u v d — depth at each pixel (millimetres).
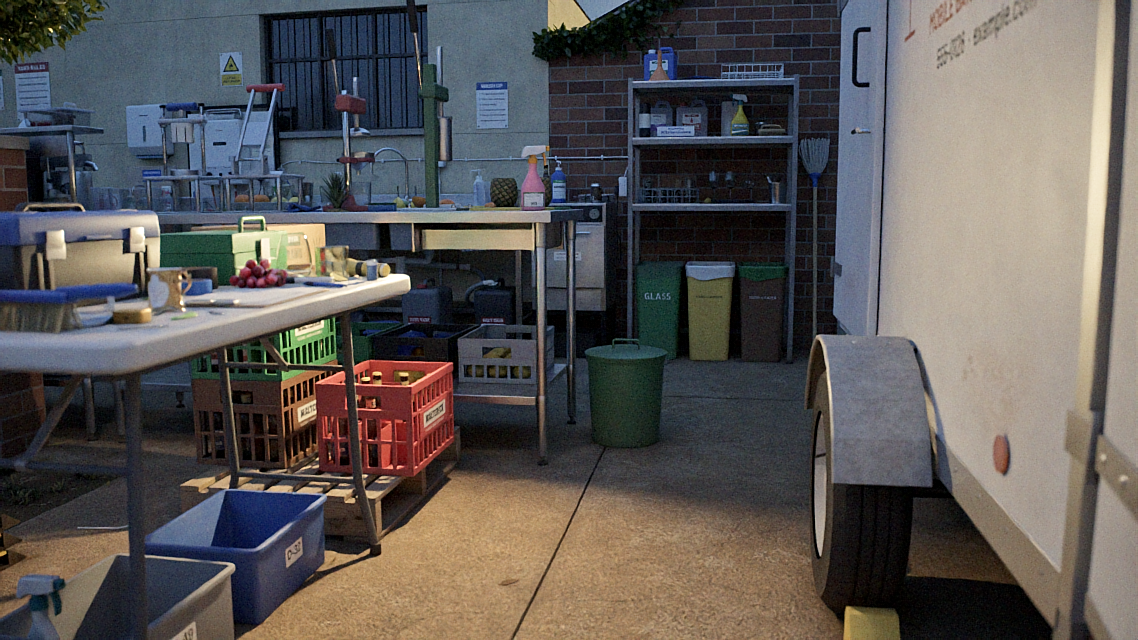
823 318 5603
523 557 2356
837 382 1813
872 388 1792
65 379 3480
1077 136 1034
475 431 3668
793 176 5018
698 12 5480
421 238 3361
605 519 2639
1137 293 837
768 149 5521
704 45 5501
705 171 5605
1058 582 1055
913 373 1808
